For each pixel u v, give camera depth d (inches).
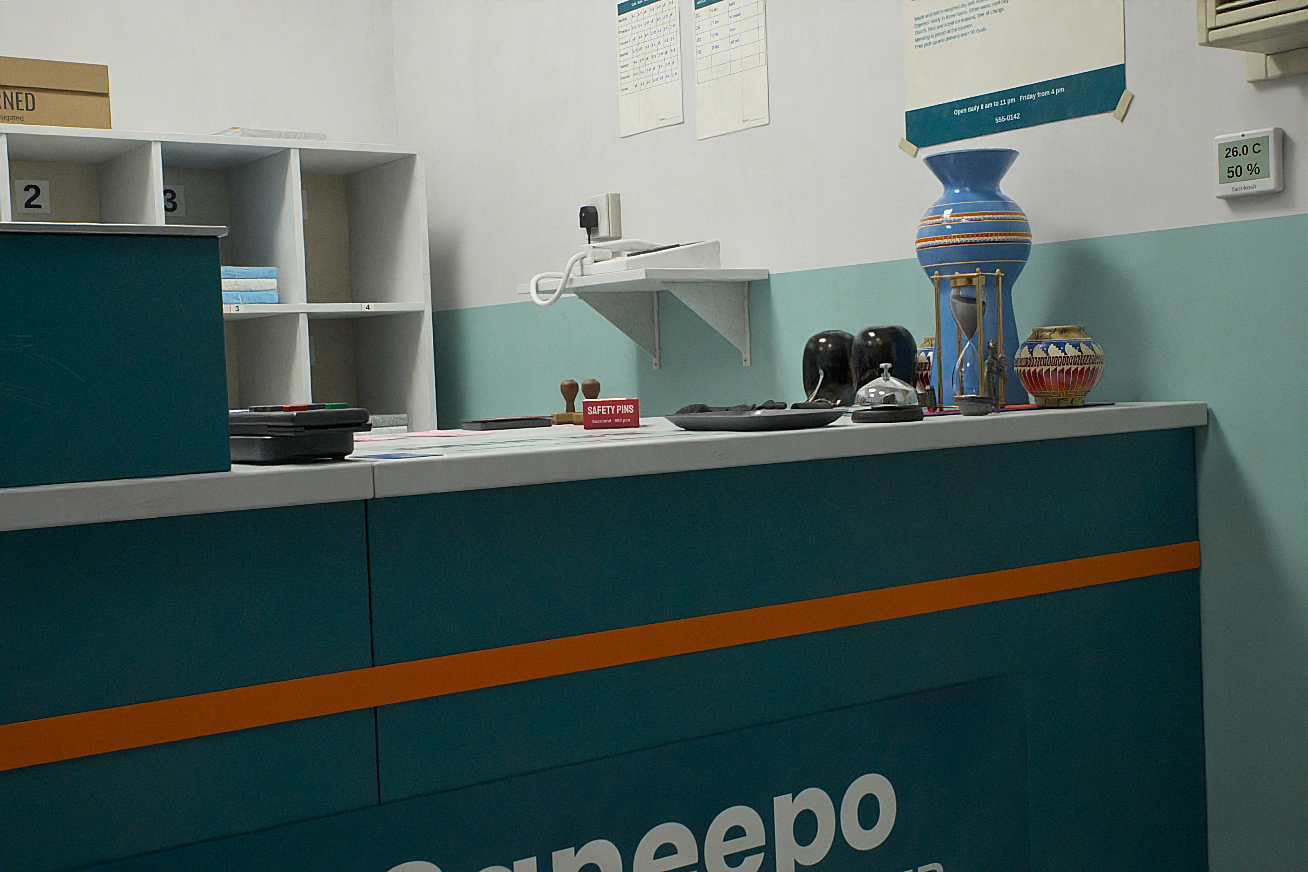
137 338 51.99
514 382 140.53
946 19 96.30
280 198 136.38
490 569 59.43
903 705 71.57
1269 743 81.27
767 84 110.15
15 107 123.64
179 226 52.51
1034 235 91.75
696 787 64.95
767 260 111.31
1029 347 80.80
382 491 56.00
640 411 124.97
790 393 110.09
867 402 72.27
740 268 113.80
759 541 66.83
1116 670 80.12
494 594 59.54
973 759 74.18
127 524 51.71
